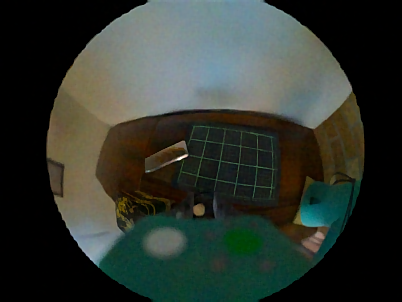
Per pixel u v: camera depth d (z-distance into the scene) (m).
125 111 0.323
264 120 0.235
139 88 0.206
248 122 0.241
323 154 0.154
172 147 0.220
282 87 0.144
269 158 0.190
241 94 0.217
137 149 0.280
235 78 0.172
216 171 0.203
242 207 0.164
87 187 0.230
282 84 0.136
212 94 0.239
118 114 0.341
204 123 0.261
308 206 0.090
